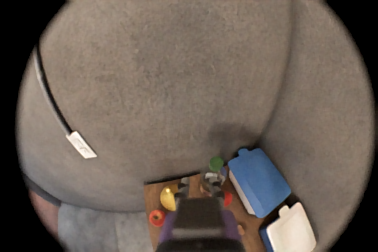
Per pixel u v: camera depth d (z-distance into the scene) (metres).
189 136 0.316
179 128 0.286
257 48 0.188
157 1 0.088
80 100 0.145
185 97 0.233
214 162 0.255
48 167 0.174
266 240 0.180
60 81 0.092
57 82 0.087
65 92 0.113
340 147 0.102
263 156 0.383
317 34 0.080
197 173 0.500
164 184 0.423
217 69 0.209
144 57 0.154
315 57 0.127
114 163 0.302
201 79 0.216
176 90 0.217
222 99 0.264
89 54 0.103
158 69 0.177
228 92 0.255
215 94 0.249
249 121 0.354
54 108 0.104
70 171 0.254
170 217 0.072
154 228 0.273
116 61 0.138
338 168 0.100
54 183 0.258
